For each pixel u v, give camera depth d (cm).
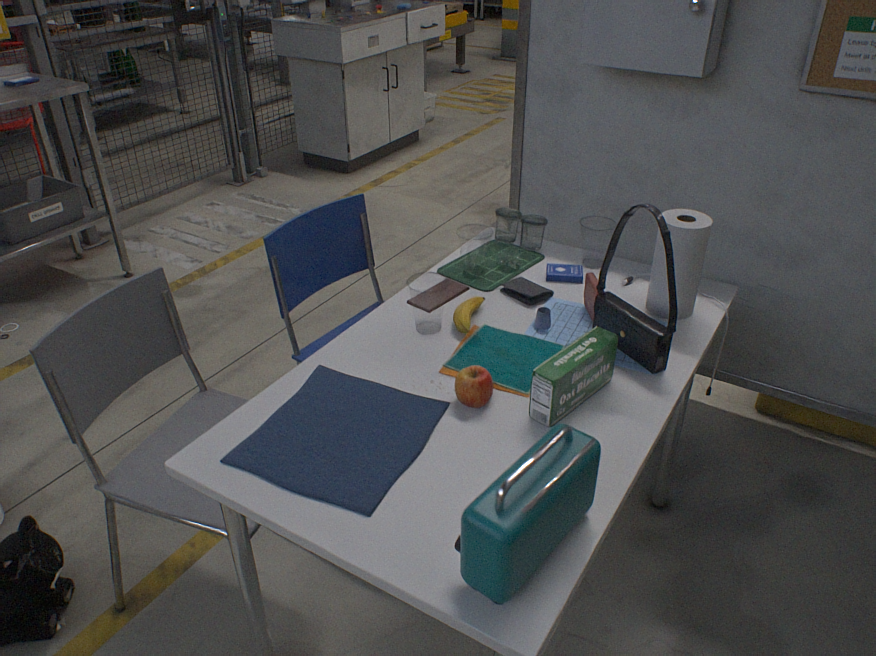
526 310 170.1
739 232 223.9
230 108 426.0
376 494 118.2
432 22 473.9
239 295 328.3
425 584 103.6
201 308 318.3
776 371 238.4
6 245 299.8
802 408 246.1
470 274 185.0
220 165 480.2
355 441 129.7
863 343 219.4
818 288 219.0
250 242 376.9
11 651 176.1
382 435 131.1
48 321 309.2
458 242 376.1
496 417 136.0
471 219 401.8
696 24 189.2
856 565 197.6
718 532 207.7
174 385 269.5
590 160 239.1
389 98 474.3
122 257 337.7
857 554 200.8
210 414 185.0
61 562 179.2
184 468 124.4
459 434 131.8
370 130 466.3
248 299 325.1
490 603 100.9
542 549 101.7
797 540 205.1
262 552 202.0
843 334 221.3
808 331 226.7
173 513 156.6
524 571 99.0
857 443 240.5
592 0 200.3
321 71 437.1
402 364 151.1
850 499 218.7
